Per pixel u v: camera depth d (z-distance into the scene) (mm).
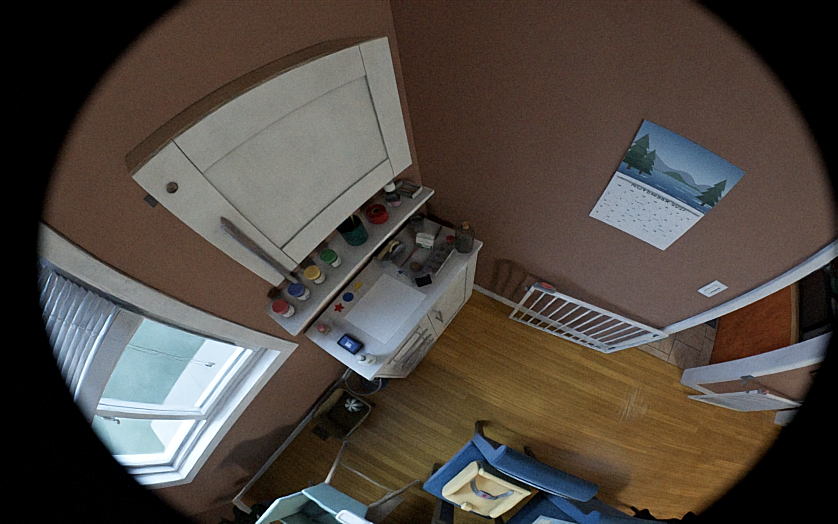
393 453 1458
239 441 943
